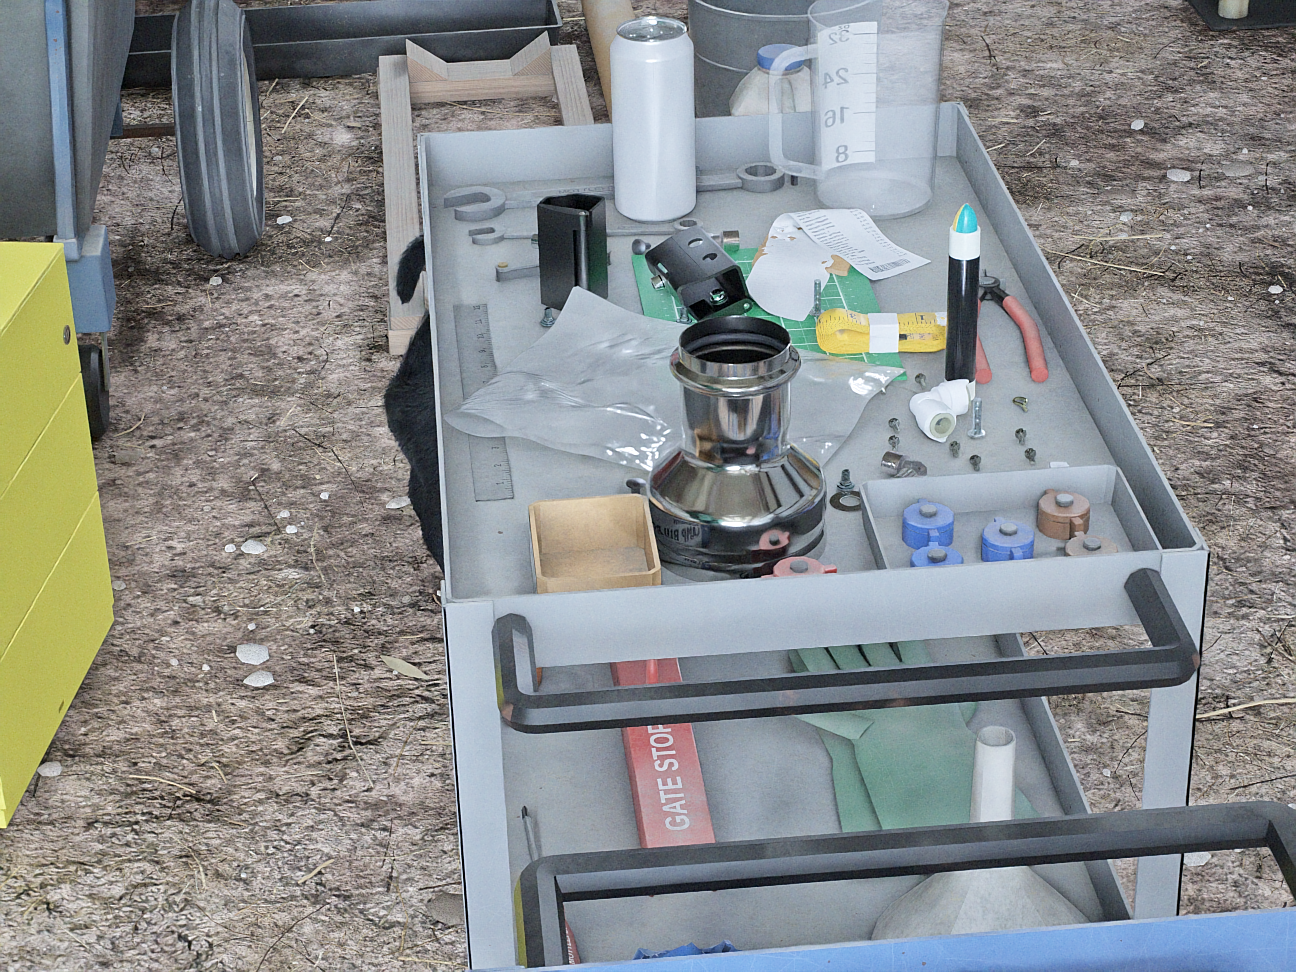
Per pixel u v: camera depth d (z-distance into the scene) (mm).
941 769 2059
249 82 4185
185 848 2816
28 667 2896
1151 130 4509
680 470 1679
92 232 3571
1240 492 3421
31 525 2893
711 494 1661
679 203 2163
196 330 3923
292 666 3120
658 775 2015
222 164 3918
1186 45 4866
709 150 2265
